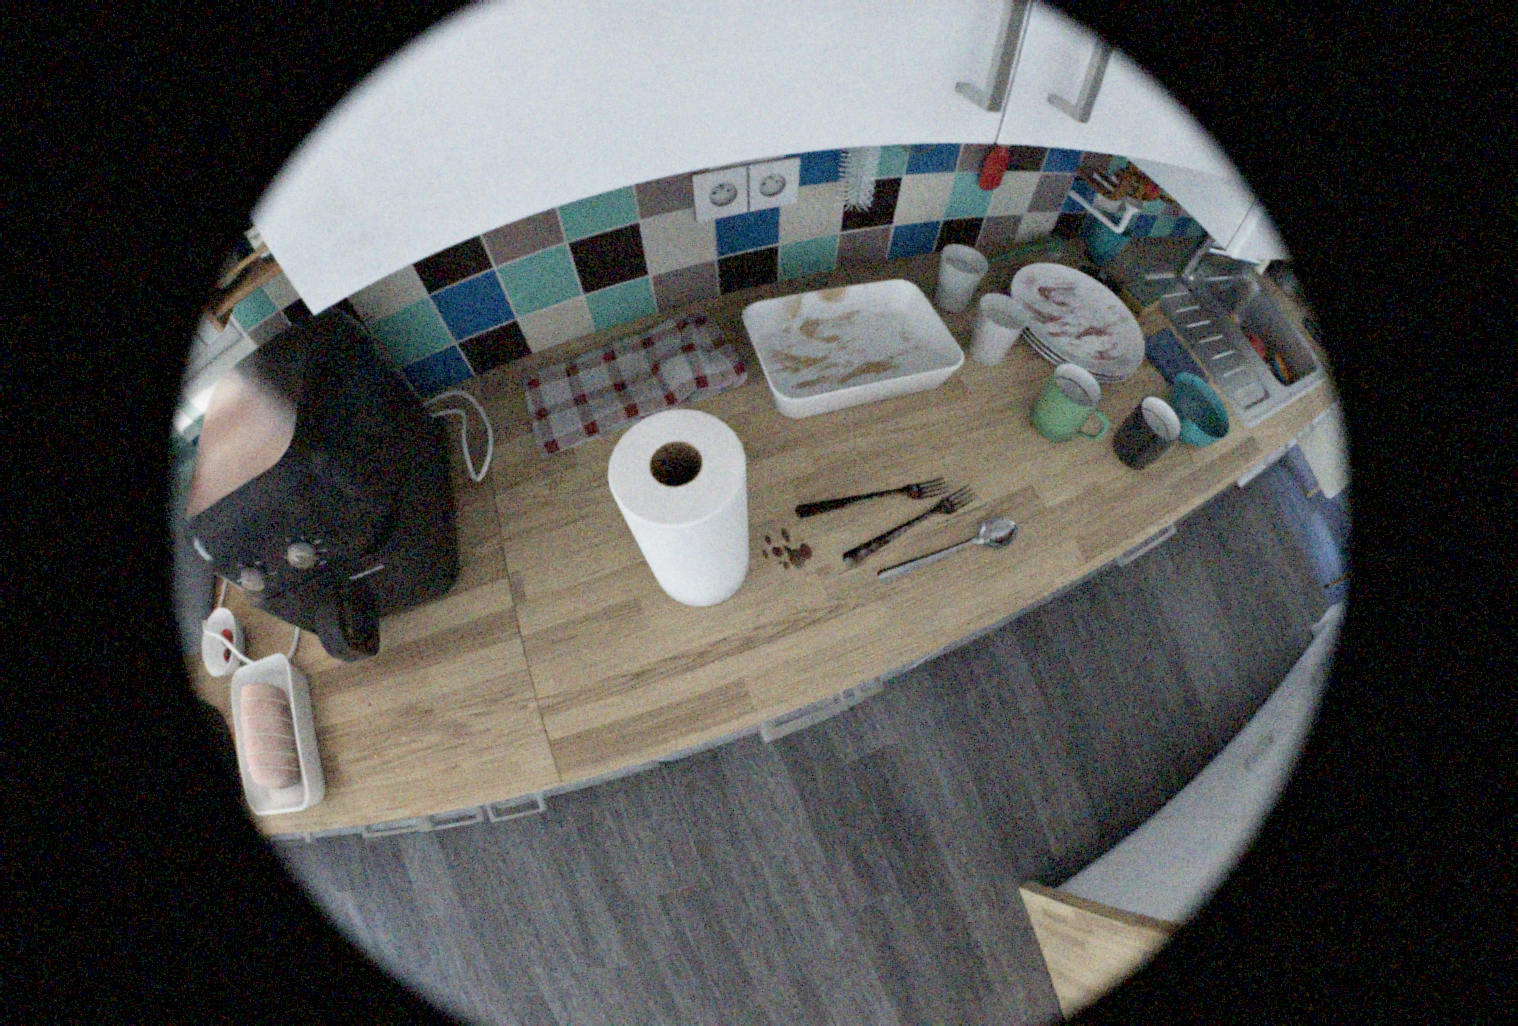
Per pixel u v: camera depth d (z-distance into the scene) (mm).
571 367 760
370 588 516
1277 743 928
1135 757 1321
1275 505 1703
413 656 588
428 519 559
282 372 397
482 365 760
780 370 761
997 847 1241
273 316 484
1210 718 1348
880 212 775
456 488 688
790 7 198
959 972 1074
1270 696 1349
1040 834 1247
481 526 664
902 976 1082
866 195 702
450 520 632
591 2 165
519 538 658
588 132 237
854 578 640
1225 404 780
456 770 532
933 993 1048
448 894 1144
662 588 633
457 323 670
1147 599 1541
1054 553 653
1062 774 1320
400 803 506
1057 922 972
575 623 613
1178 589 1553
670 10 184
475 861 1202
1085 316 810
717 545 476
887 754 1370
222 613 553
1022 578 639
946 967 1085
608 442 717
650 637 608
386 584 523
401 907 1099
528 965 1070
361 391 453
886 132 296
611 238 661
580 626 612
